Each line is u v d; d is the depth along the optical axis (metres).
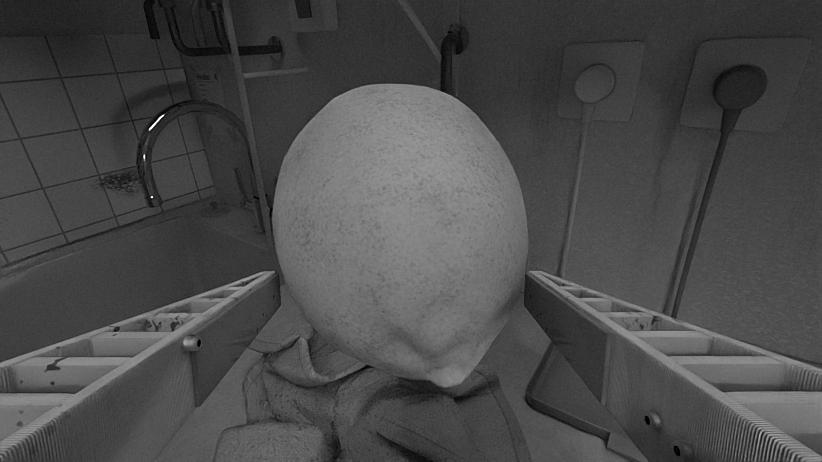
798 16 0.360
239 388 0.447
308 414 0.357
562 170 0.536
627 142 0.478
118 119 0.895
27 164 0.791
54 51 0.785
